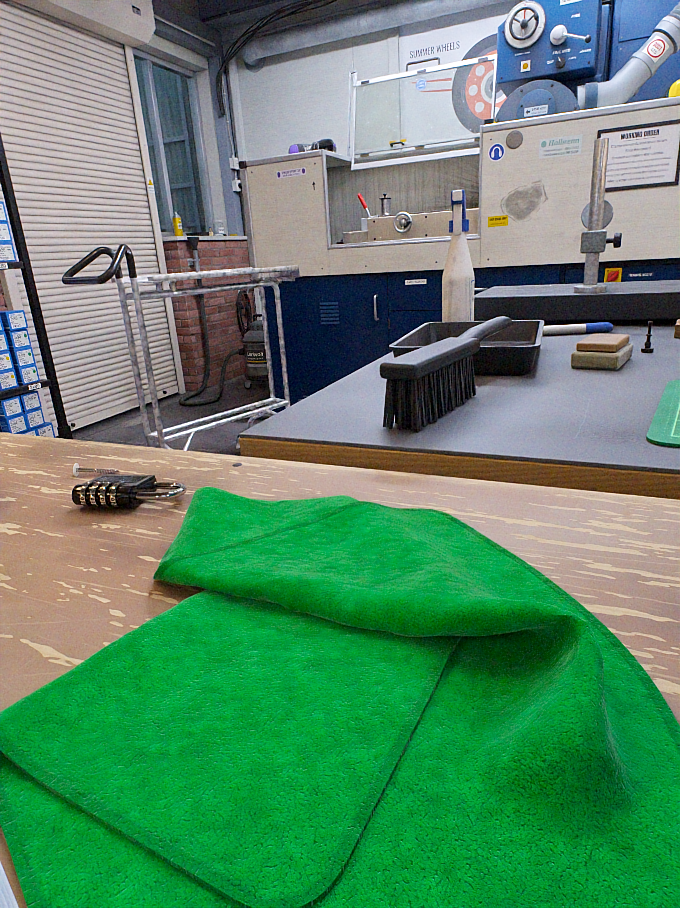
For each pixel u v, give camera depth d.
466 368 0.623
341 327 3.115
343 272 2.972
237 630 0.273
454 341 0.617
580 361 0.747
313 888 0.160
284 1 4.044
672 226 2.335
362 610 0.265
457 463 0.482
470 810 0.182
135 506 0.436
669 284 1.167
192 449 3.108
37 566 0.357
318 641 0.262
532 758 0.186
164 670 0.248
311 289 3.114
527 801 0.179
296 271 2.687
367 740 0.207
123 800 0.190
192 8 4.314
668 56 2.441
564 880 0.161
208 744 0.210
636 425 0.514
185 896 0.162
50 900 0.163
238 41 4.471
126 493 0.422
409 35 3.994
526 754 0.188
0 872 0.091
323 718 0.218
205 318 4.386
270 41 4.168
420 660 0.245
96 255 2.211
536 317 1.132
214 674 0.245
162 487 0.450
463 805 0.184
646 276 2.468
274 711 0.223
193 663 0.252
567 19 2.437
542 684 0.218
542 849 0.169
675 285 1.137
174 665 0.251
